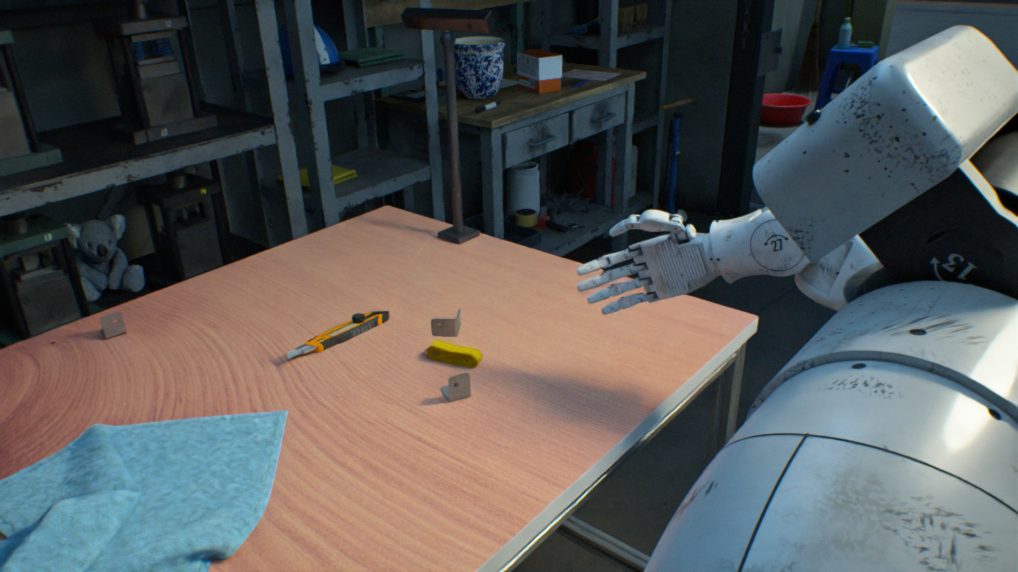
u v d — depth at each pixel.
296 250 1.505
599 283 1.024
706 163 3.771
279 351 1.164
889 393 0.221
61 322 1.838
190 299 1.325
